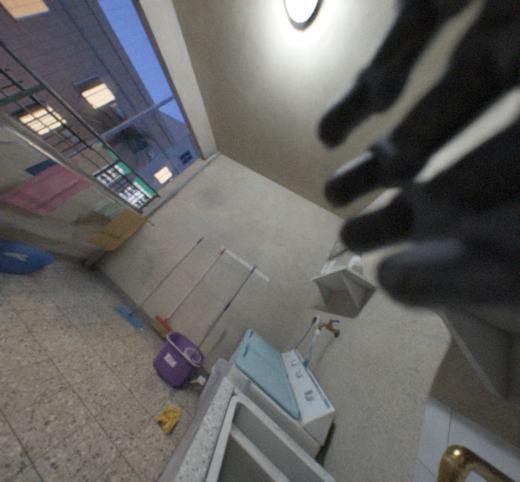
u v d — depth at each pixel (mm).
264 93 1672
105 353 1207
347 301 1107
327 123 50
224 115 2238
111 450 788
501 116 788
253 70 1559
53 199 1247
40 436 688
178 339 1629
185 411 1217
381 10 913
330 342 1003
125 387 1087
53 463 651
